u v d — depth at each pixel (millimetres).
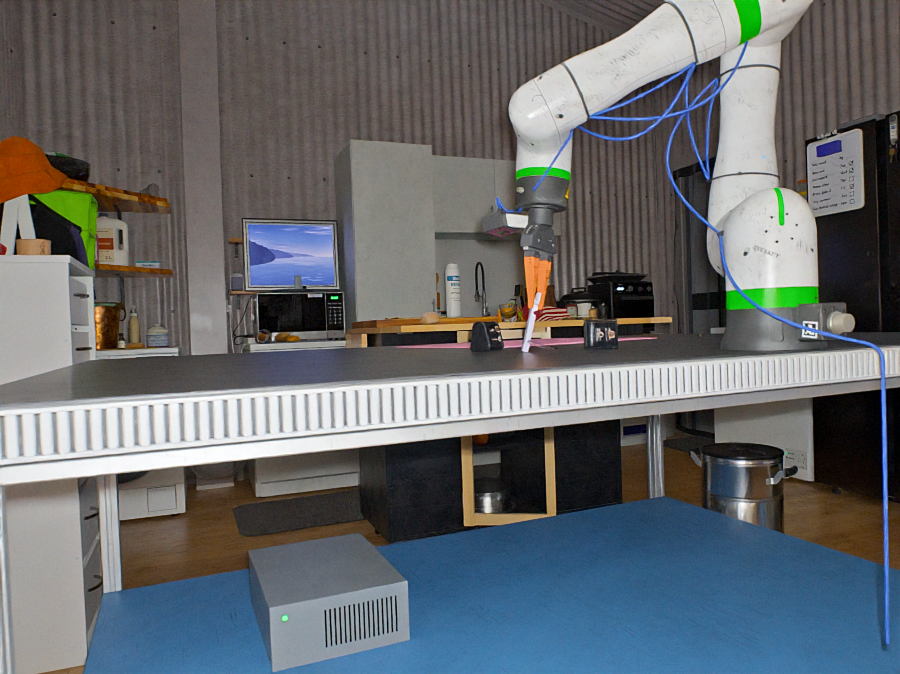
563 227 4908
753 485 2199
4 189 2043
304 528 2937
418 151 3941
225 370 956
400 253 3901
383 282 3862
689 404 868
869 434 2941
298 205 4177
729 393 911
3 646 561
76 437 545
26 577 1713
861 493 3092
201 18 3759
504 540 1992
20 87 3534
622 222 5102
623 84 1052
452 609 1515
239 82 4040
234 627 1458
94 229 2545
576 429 2799
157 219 3871
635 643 1321
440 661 1279
